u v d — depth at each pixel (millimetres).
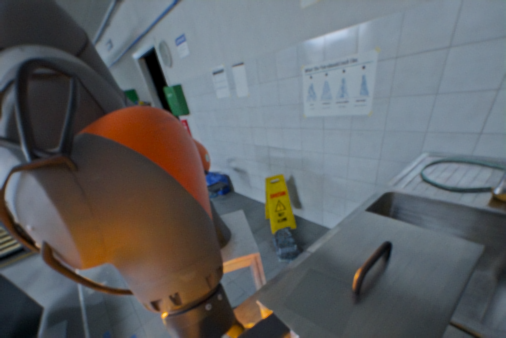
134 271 192
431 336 253
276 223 2430
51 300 2221
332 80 1596
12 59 231
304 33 1581
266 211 2644
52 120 218
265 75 2018
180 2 2382
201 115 3225
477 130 1168
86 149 161
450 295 289
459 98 1159
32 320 1862
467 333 514
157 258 189
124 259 188
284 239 2162
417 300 291
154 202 176
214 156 3555
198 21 2320
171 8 2543
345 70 1500
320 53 1567
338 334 273
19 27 307
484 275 922
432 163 1233
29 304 1933
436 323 263
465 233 922
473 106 1136
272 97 2083
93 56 391
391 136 1489
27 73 151
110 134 170
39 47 248
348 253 383
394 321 274
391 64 1300
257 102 2260
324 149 1936
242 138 2754
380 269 343
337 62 1512
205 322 219
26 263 2919
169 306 202
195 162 220
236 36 2046
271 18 1710
